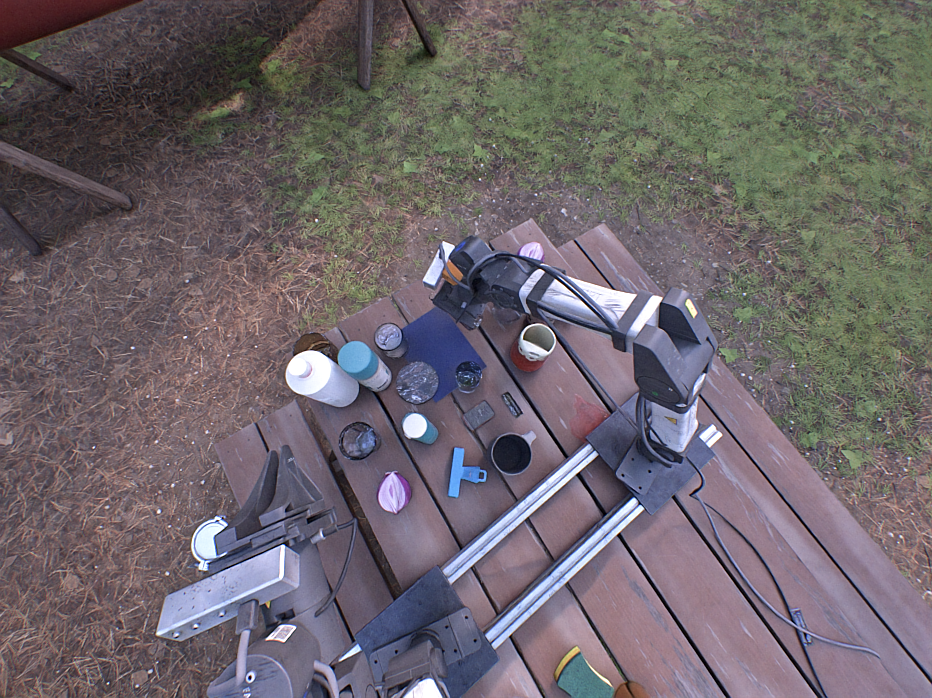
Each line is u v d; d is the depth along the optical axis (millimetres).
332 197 1869
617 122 2004
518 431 805
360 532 1039
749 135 1972
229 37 2199
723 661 684
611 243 1302
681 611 707
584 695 648
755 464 1093
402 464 786
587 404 821
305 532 323
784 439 1107
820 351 1627
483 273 583
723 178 1893
